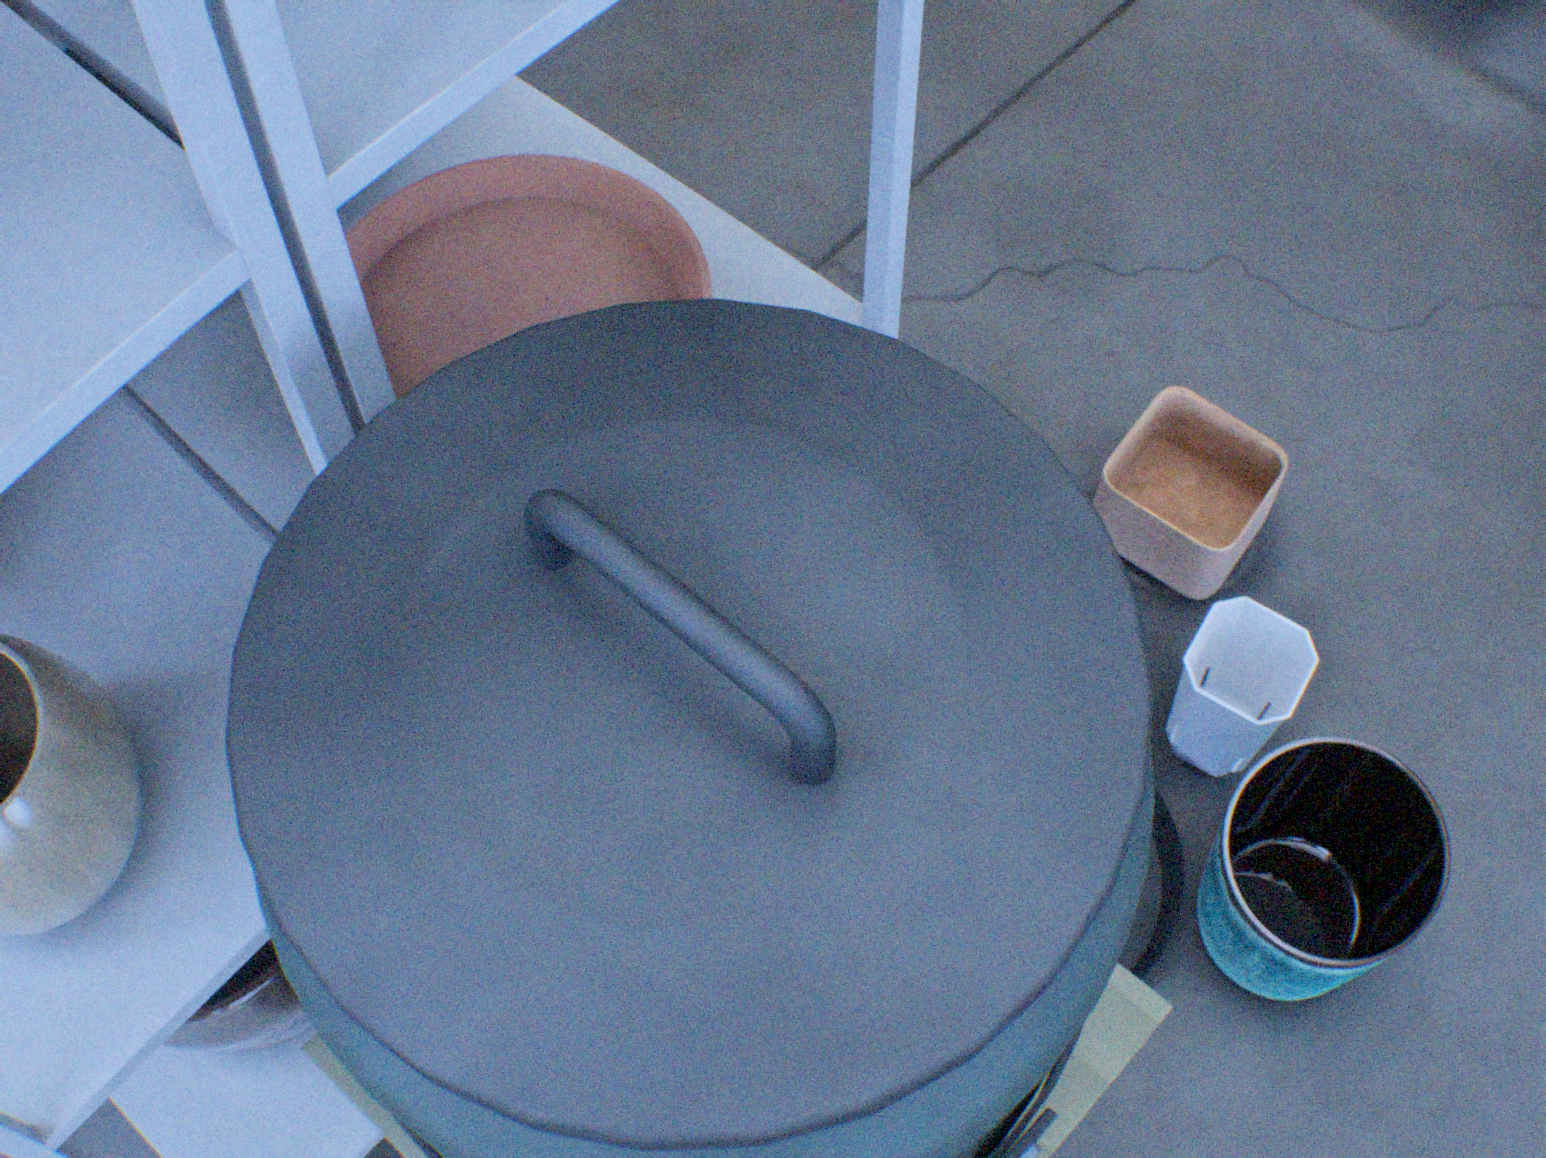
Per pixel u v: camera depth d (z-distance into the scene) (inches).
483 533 19.54
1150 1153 50.52
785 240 68.48
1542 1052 51.63
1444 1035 52.12
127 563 36.18
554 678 18.59
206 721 34.29
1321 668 58.96
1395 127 72.47
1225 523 61.53
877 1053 16.89
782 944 17.22
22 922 29.33
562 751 18.17
